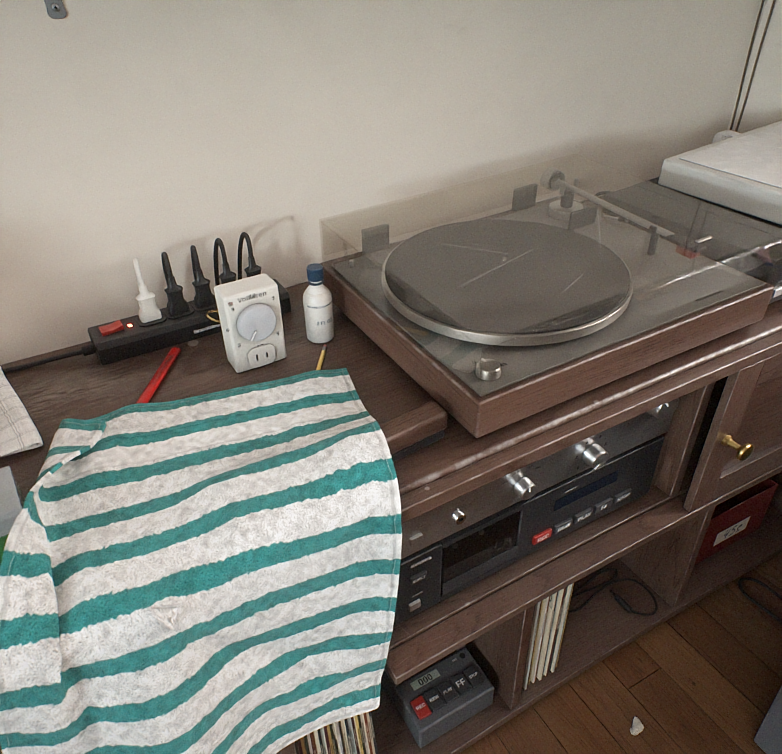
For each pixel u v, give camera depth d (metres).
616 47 1.125
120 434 0.723
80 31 0.747
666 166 1.031
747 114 1.326
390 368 0.829
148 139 0.831
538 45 1.046
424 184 1.066
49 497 0.660
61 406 0.782
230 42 0.824
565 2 1.033
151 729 0.594
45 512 0.643
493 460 0.703
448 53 0.975
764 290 0.834
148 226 0.882
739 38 1.257
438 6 0.934
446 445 0.715
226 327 0.793
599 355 0.734
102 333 0.841
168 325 0.863
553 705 1.237
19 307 0.855
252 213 0.944
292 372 0.826
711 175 0.979
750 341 0.865
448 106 1.018
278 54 0.858
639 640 1.335
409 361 0.775
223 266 0.883
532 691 1.159
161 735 0.600
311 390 0.782
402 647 0.839
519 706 1.140
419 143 1.024
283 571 0.624
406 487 0.669
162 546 0.599
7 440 0.727
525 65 1.052
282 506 0.622
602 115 1.183
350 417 0.733
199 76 0.825
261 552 0.604
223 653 0.634
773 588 1.429
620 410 0.765
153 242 0.895
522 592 0.898
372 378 0.813
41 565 0.571
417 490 0.671
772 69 1.267
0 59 0.726
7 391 0.790
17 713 0.546
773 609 1.391
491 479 0.701
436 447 0.713
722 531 1.339
